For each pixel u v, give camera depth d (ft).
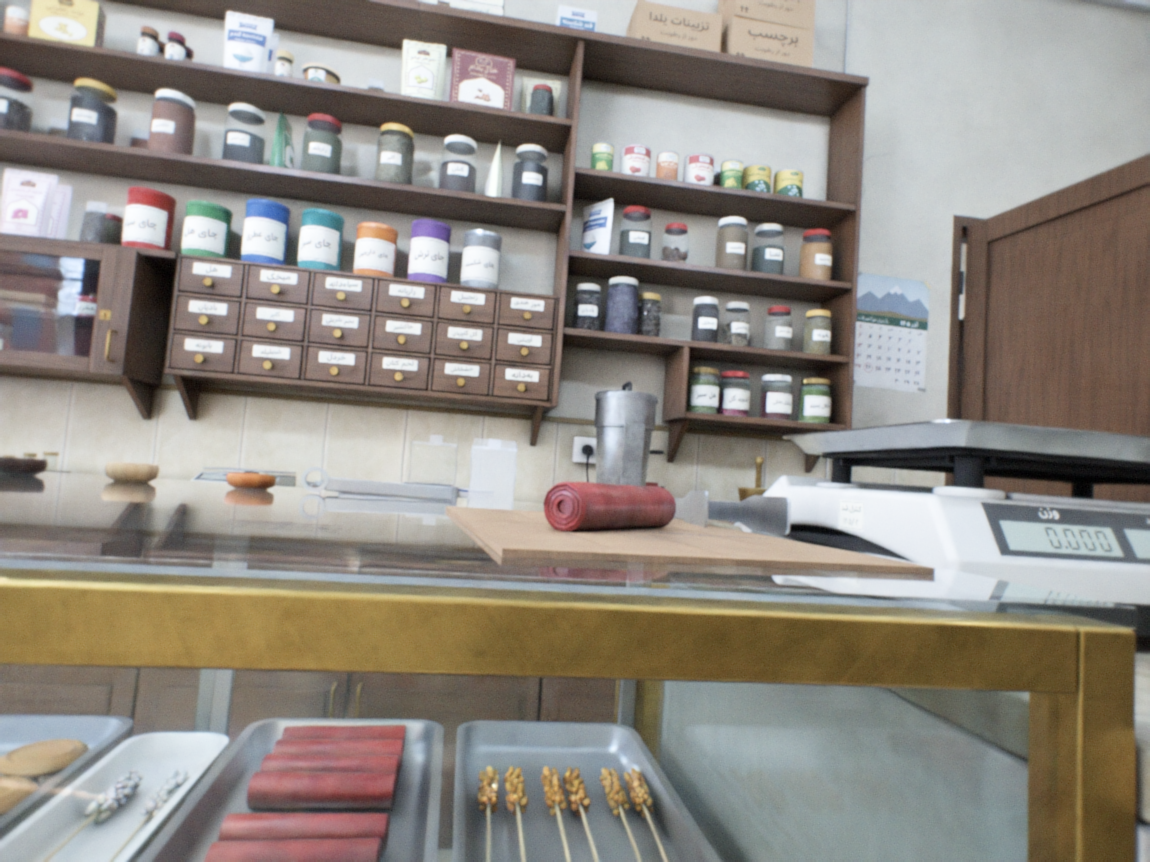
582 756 2.464
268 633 0.704
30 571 0.746
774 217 7.959
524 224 7.561
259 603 0.705
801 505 1.939
